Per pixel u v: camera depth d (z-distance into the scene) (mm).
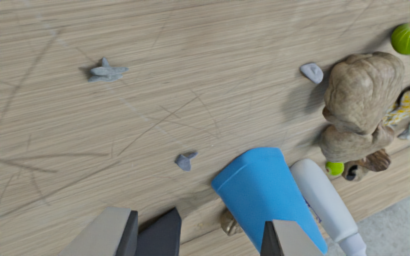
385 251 563
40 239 290
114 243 88
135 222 100
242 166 331
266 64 234
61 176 231
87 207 282
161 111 223
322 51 253
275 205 317
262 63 231
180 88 213
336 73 266
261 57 225
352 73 261
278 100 283
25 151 196
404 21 272
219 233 511
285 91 276
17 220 250
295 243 94
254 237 325
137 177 279
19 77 156
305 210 327
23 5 131
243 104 263
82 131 204
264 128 313
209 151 300
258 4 186
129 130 224
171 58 189
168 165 287
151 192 314
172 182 317
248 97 258
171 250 342
